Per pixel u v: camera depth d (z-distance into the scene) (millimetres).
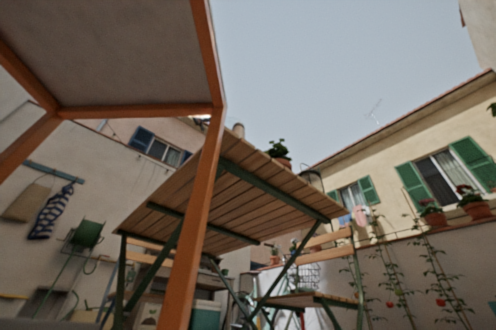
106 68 431
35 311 1803
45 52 411
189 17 354
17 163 416
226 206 822
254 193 735
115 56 411
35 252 1967
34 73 447
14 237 1925
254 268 6961
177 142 7298
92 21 365
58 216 2142
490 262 1423
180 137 7499
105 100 493
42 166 2294
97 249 2281
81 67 432
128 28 371
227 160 590
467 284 1458
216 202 800
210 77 409
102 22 366
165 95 475
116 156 2900
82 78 451
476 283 1429
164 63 418
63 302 1911
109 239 2395
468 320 1386
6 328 121
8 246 1876
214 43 377
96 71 437
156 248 1503
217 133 407
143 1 339
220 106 461
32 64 432
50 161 2377
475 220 1590
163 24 364
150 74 437
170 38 381
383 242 1834
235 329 2417
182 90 463
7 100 2175
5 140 2206
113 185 2697
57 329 151
